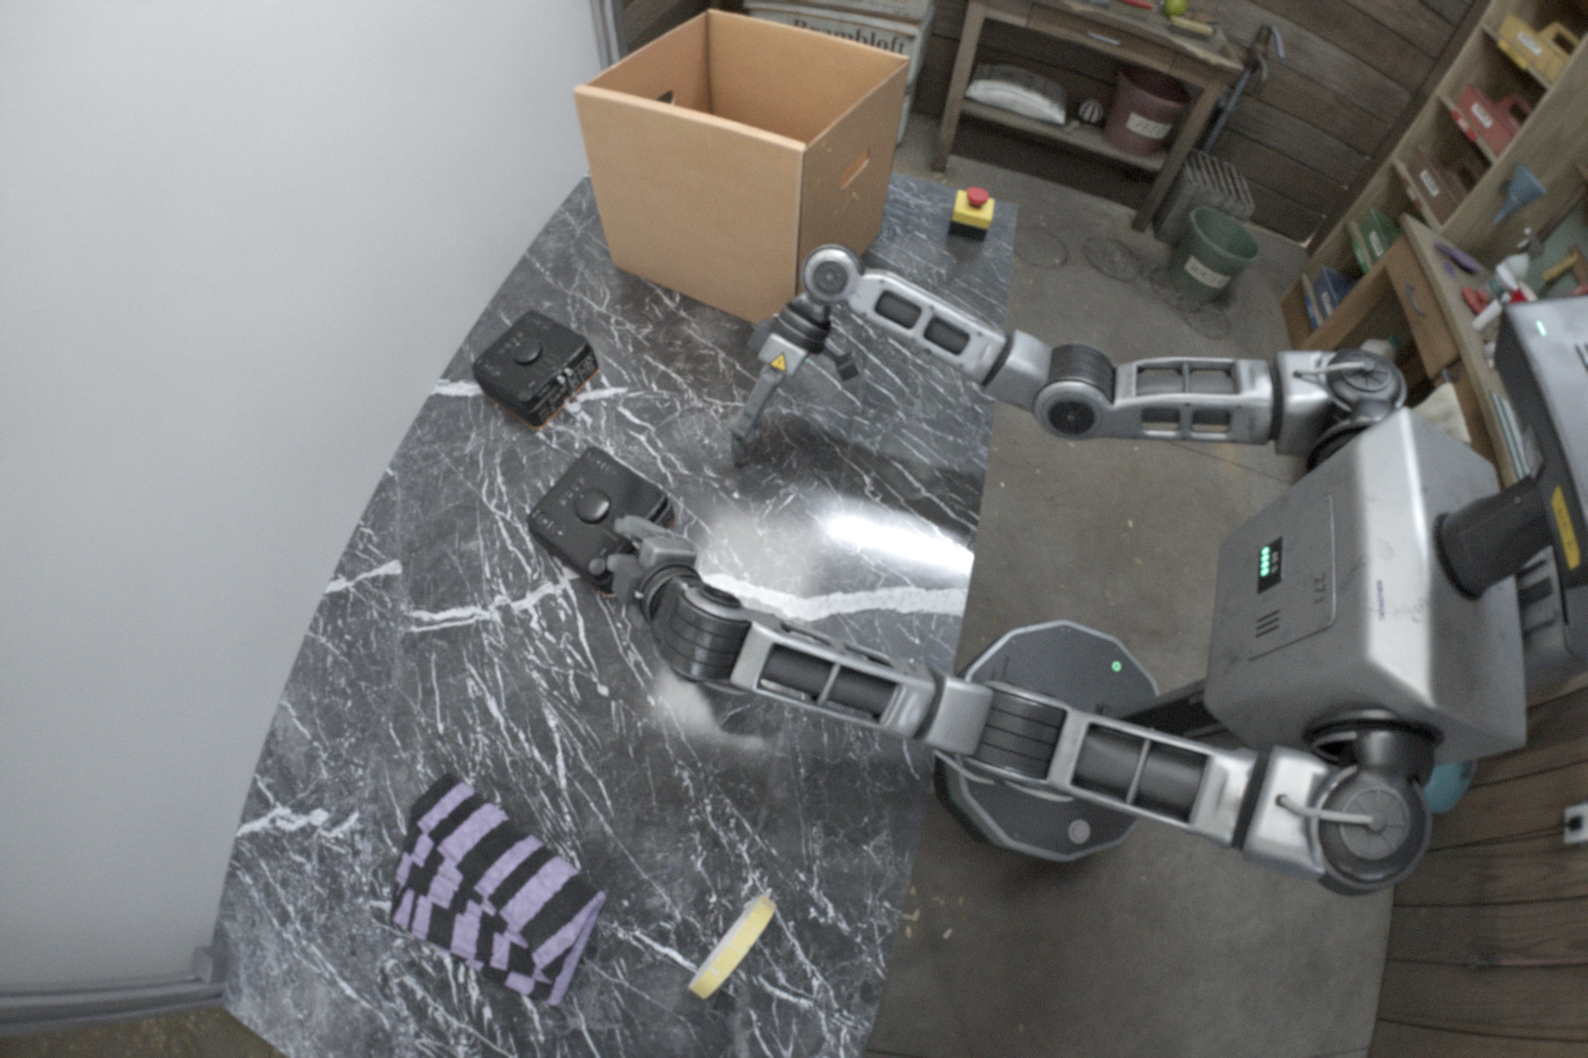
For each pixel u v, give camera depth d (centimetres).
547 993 54.5
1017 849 118.9
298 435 62.0
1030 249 224.8
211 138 36.5
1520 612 37.5
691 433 86.3
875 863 65.6
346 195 57.4
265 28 35.9
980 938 129.7
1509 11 80.4
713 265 86.8
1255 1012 120.8
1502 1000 76.9
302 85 44.2
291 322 56.1
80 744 34.0
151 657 44.2
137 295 35.0
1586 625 31.7
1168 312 218.5
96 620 36.6
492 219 87.4
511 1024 54.0
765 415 88.3
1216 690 57.4
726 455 85.2
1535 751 99.8
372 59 51.6
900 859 65.9
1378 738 36.5
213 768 53.7
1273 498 187.1
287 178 48.0
